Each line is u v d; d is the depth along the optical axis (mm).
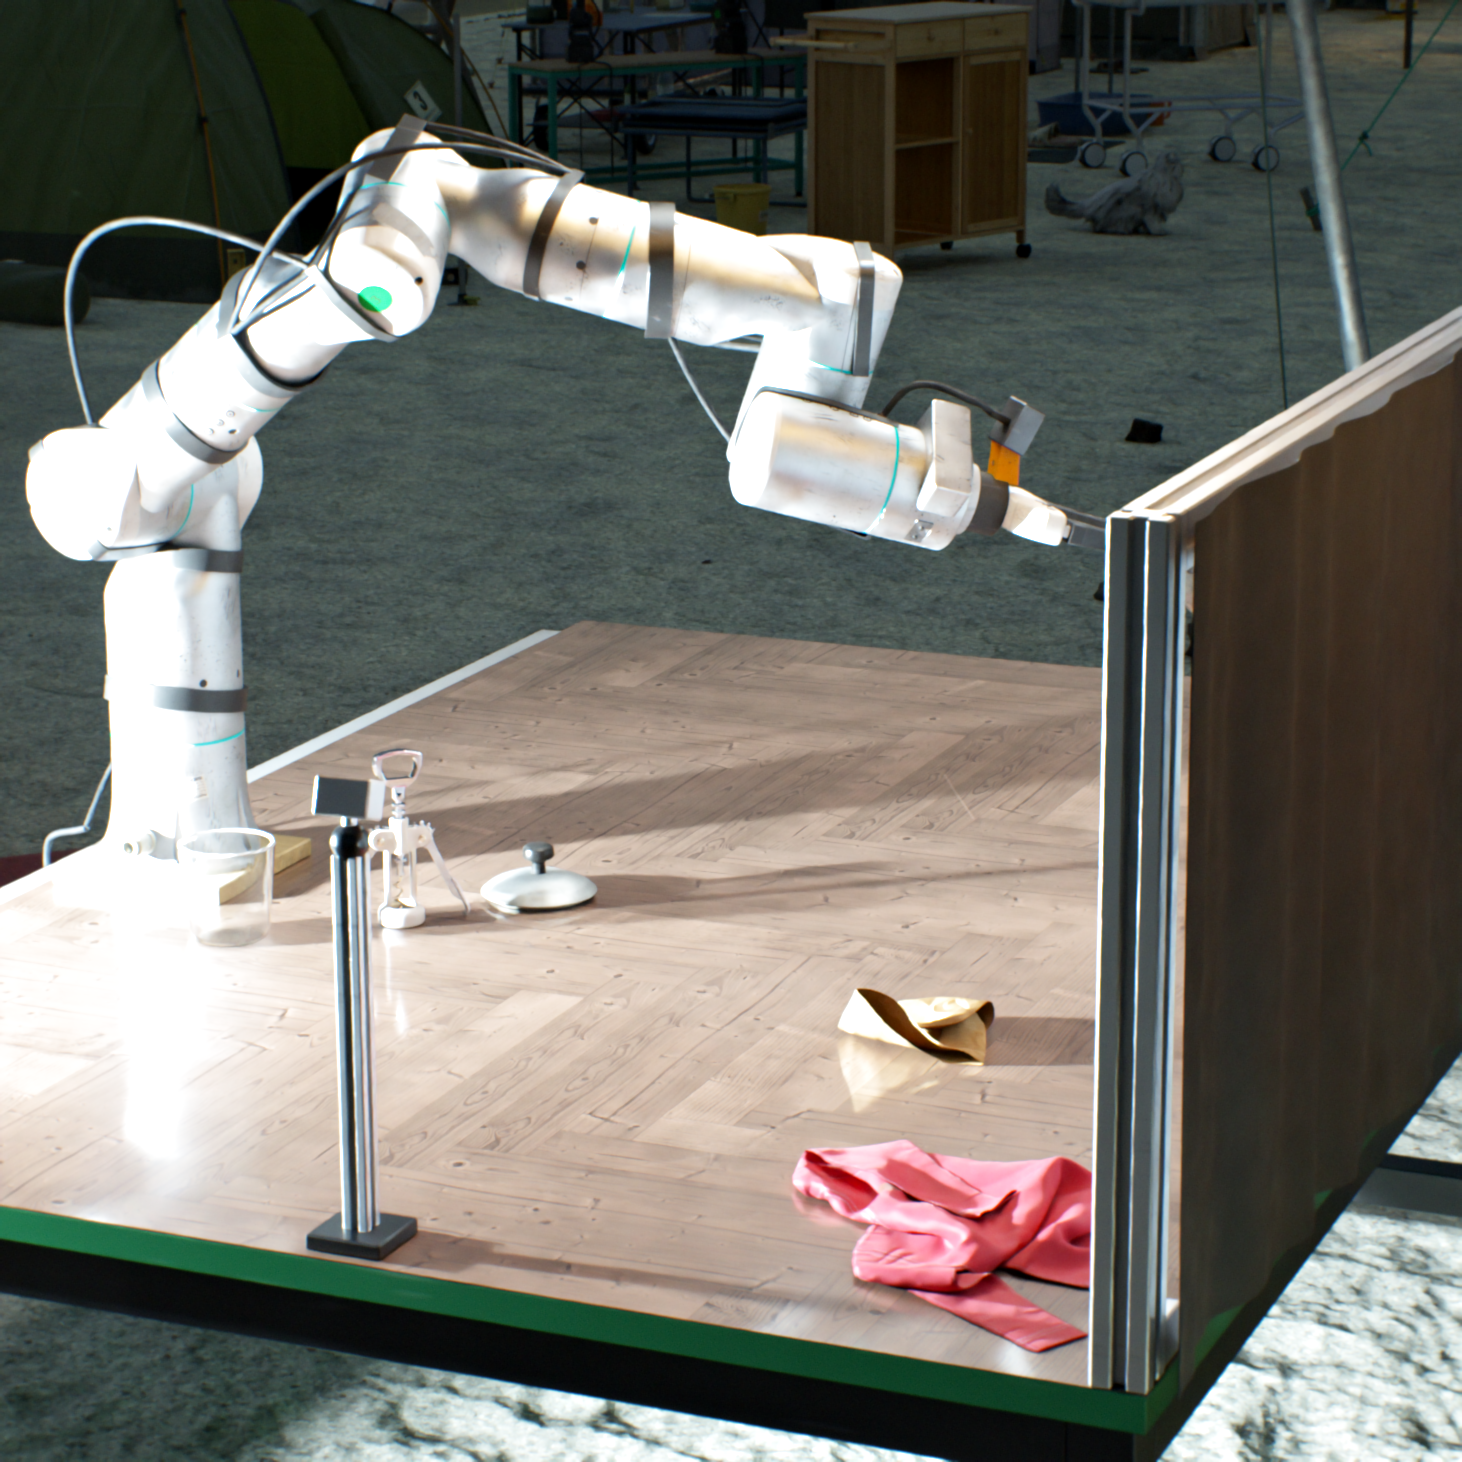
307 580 8486
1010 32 13193
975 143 13160
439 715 4271
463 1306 2728
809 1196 2871
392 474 9672
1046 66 20466
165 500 3499
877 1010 3193
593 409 10567
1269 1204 2698
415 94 13823
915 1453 2623
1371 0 24611
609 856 3739
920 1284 2693
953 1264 2720
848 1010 3200
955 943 3469
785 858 3730
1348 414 2769
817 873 3681
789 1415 2655
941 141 13017
